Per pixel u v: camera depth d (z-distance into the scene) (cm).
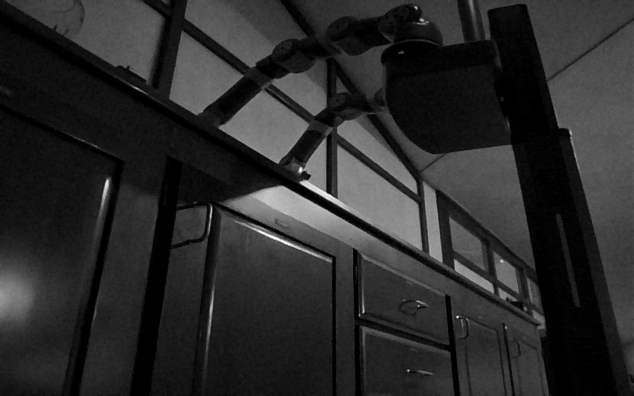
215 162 110.3
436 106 138.5
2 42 78.0
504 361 226.2
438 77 127.2
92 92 89.3
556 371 98.1
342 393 122.3
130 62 209.3
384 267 157.1
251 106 269.0
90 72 90.1
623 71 345.5
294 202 130.2
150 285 89.5
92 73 90.4
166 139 100.6
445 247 433.5
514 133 124.2
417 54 127.7
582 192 111.9
